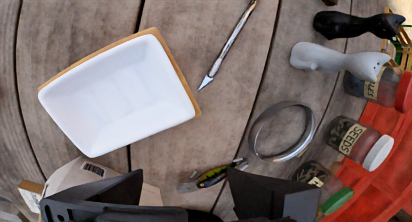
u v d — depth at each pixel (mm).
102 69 117
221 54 158
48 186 121
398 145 1014
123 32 135
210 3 136
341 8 154
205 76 174
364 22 102
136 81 138
